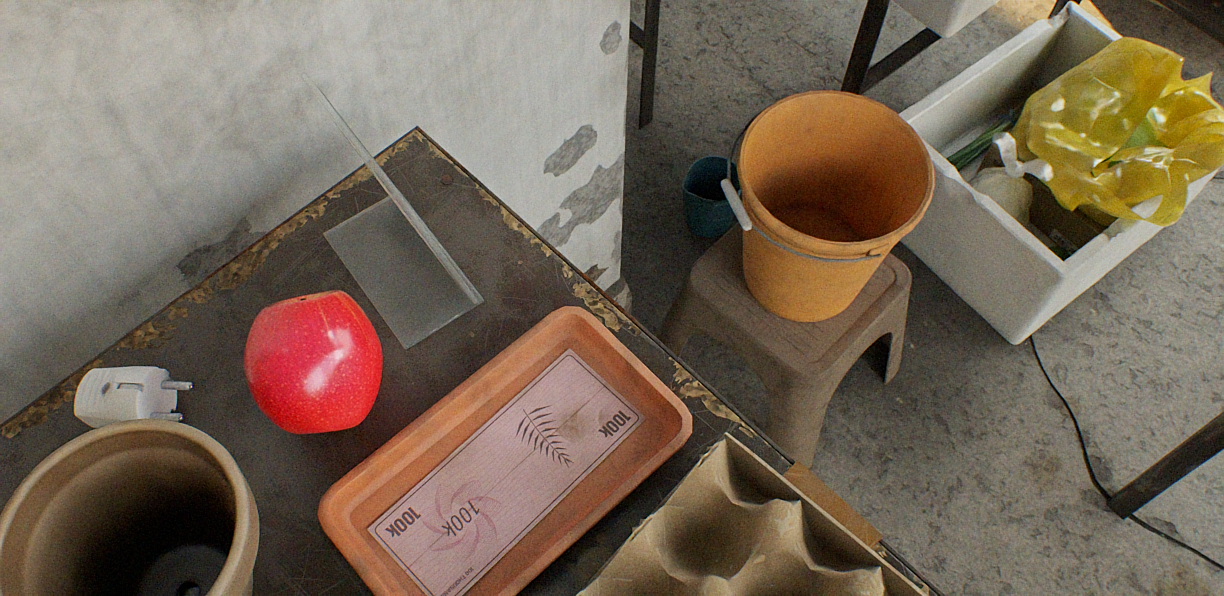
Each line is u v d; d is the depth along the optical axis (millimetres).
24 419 599
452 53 794
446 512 566
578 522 549
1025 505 1495
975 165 1763
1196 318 1643
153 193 664
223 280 644
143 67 595
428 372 612
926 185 1173
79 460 492
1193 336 1627
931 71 1897
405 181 680
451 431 590
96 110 591
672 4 1984
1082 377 1594
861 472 1522
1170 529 1477
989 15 1964
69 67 560
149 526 540
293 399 538
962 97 1648
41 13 529
